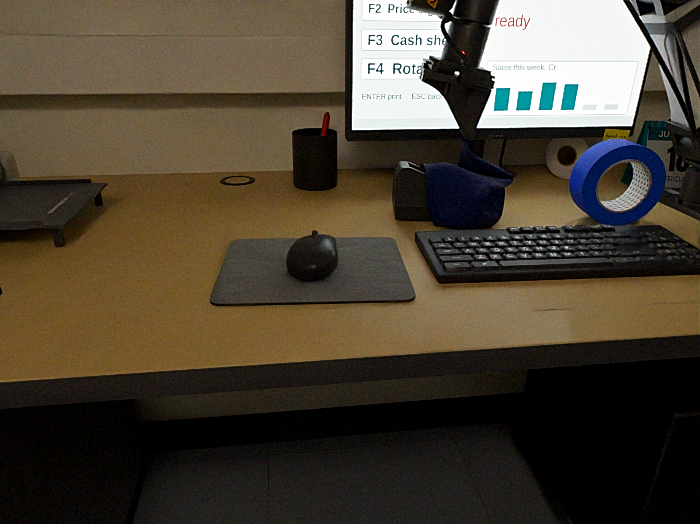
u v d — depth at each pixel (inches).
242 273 25.05
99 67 37.08
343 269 25.56
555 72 35.67
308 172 37.62
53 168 41.25
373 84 34.42
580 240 27.76
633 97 37.12
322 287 23.78
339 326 21.01
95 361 18.68
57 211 29.20
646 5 29.97
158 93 38.32
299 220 32.41
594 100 36.84
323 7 39.04
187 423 52.88
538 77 35.65
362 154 44.03
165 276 25.03
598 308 22.55
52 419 31.60
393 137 36.08
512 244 27.18
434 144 44.49
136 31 38.08
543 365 20.31
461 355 19.59
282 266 25.82
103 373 18.06
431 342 20.00
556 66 35.51
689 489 32.08
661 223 32.52
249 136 42.21
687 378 32.40
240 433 54.29
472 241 27.64
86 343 19.72
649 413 31.40
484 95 29.94
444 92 29.53
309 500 48.68
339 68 39.22
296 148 37.43
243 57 38.04
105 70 37.21
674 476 31.39
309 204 35.34
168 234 30.05
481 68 29.24
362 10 32.51
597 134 37.94
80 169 41.55
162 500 48.53
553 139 41.57
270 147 42.79
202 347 19.55
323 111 42.16
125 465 44.90
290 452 54.14
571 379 39.92
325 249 24.28
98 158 41.38
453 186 31.28
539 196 37.50
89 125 40.29
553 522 46.75
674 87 27.93
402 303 22.80
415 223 32.11
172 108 40.57
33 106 39.24
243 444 54.94
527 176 42.53
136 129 40.86
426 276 25.29
